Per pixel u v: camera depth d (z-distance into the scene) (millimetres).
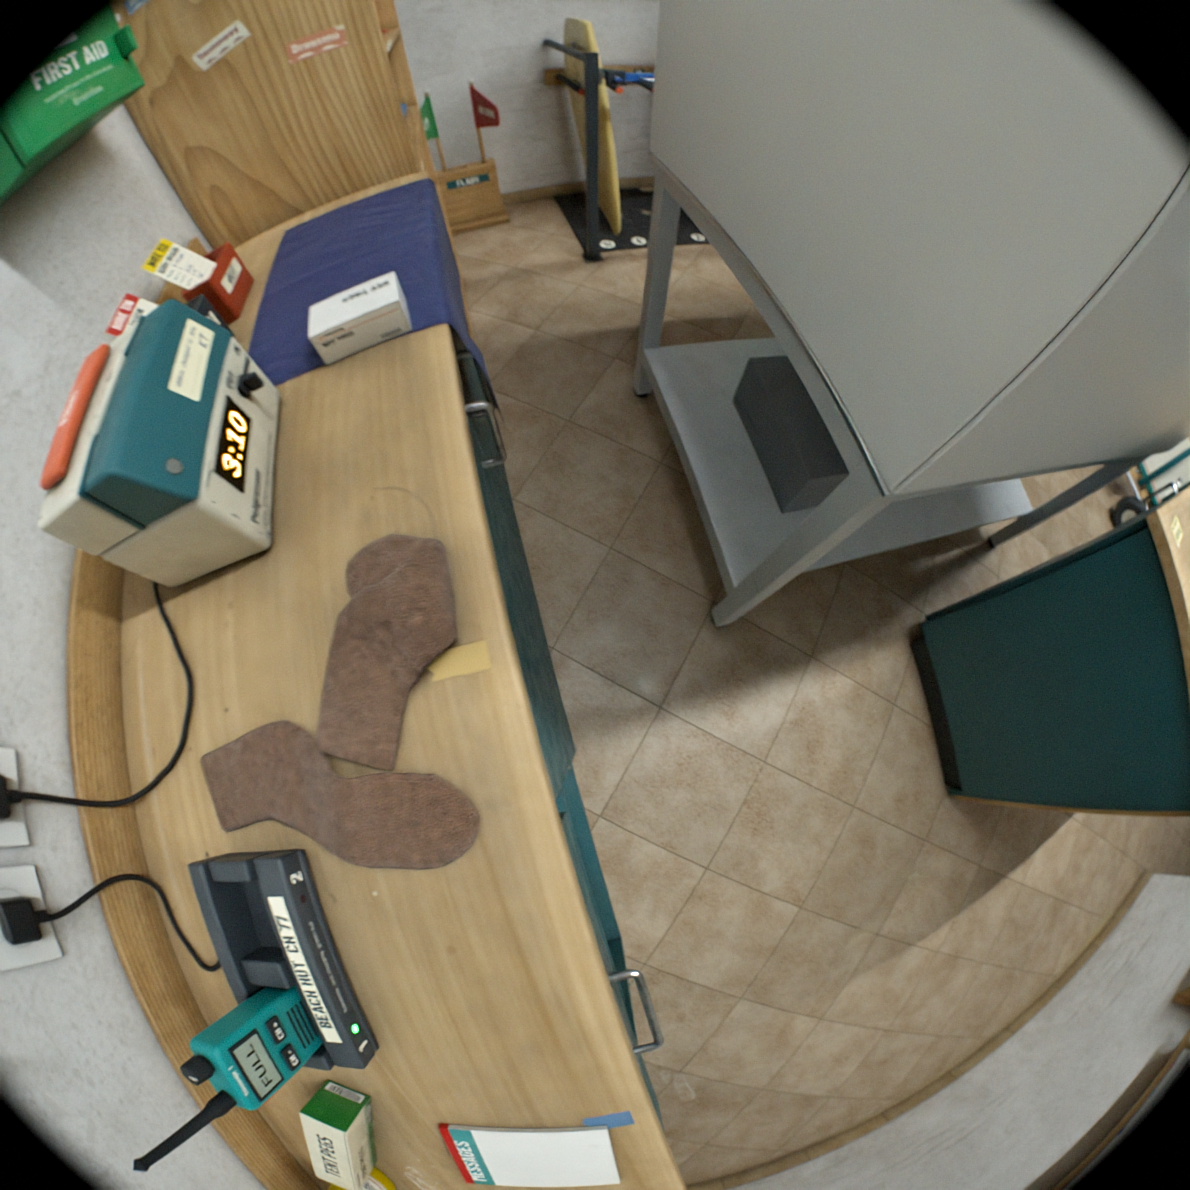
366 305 363
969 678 939
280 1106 200
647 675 1206
